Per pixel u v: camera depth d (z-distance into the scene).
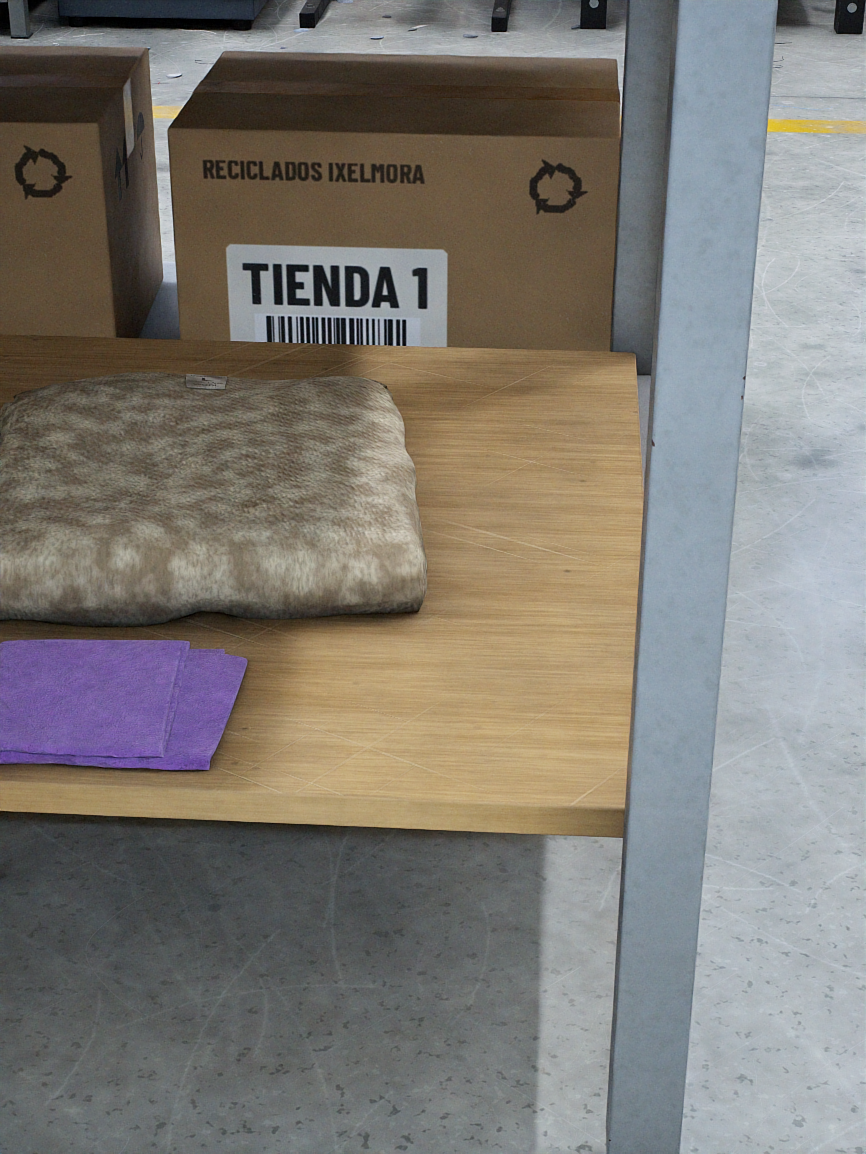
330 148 1.703
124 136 1.847
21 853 1.381
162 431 1.327
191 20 3.793
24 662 1.126
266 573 1.175
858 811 1.431
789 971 1.271
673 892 0.988
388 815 1.028
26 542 1.168
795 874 1.363
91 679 1.110
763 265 2.516
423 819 1.028
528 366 1.562
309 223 1.737
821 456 1.989
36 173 1.740
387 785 1.034
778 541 1.819
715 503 0.883
